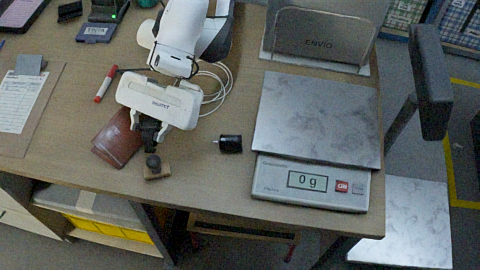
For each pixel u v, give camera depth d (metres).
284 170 0.787
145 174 0.796
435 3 1.934
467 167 1.762
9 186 1.021
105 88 0.932
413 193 1.570
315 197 0.766
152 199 0.785
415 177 1.726
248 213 0.775
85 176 0.807
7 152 0.827
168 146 0.857
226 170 0.828
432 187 1.587
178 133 0.878
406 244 1.440
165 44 0.721
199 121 0.898
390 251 1.425
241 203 0.787
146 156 0.841
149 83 0.749
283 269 1.480
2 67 0.982
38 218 1.211
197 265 1.479
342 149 0.792
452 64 2.174
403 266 1.396
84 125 0.882
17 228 1.517
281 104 0.853
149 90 0.767
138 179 0.809
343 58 0.977
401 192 1.572
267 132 0.810
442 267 1.382
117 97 0.796
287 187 0.774
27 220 1.263
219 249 1.520
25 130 0.864
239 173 0.825
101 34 1.039
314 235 1.563
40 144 0.848
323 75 0.992
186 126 0.729
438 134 0.789
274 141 0.798
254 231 1.310
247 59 1.015
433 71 0.744
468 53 2.169
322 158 0.778
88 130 0.875
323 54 0.978
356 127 0.824
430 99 0.713
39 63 0.966
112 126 0.808
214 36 0.818
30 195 1.145
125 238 1.399
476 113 1.830
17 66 0.967
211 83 0.964
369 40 0.908
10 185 1.026
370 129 0.823
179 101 0.738
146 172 0.799
